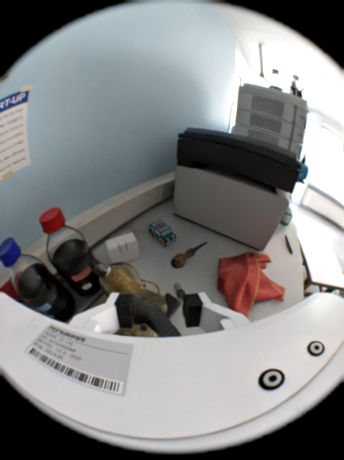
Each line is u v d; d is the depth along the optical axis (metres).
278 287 0.341
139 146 0.486
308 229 2.180
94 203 0.427
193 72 0.469
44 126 0.180
